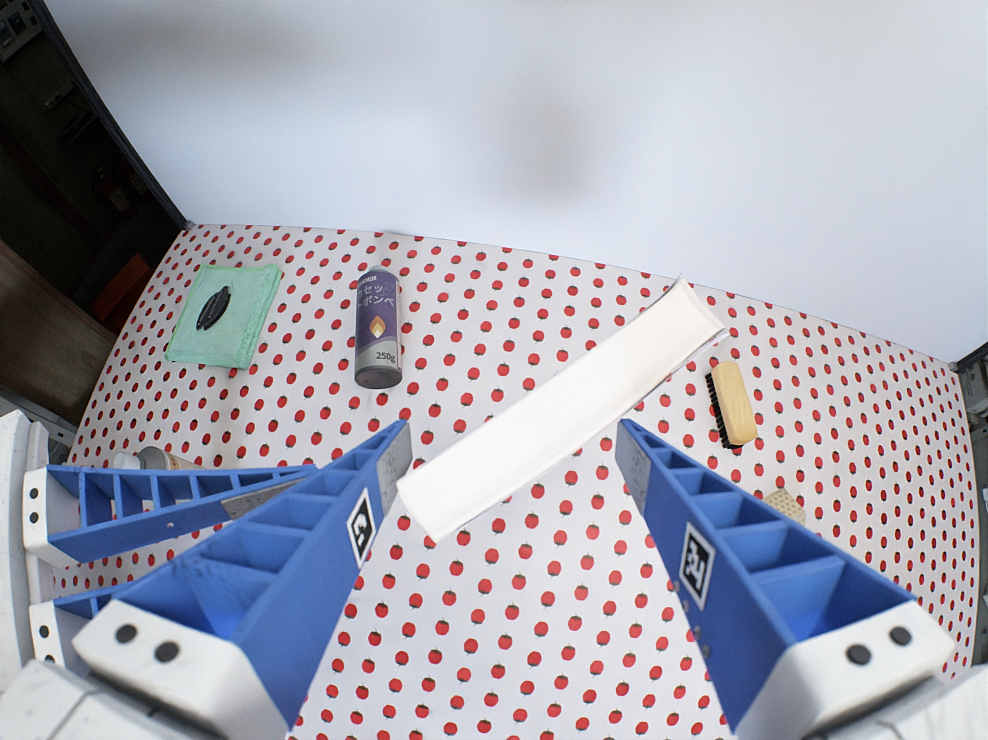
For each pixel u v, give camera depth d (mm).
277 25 364
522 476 130
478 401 594
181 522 117
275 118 512
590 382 137
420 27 368
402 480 131
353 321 657
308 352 637
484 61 402
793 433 554
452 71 421
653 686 421
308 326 657
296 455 566
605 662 440
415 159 564
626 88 395
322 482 106
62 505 98
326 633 73
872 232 434
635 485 123
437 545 512
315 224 745
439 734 404
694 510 83
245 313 645
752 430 516
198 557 64
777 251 544
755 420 566
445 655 452
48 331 837
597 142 476
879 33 209
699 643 69
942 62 187
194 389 616
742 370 601
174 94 457
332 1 337
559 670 439
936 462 506
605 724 403
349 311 666
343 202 676
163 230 2005
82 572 468
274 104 487
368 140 541
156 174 641
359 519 99
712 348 619
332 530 83
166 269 743
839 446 539
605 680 430
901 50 209
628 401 135
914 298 496
